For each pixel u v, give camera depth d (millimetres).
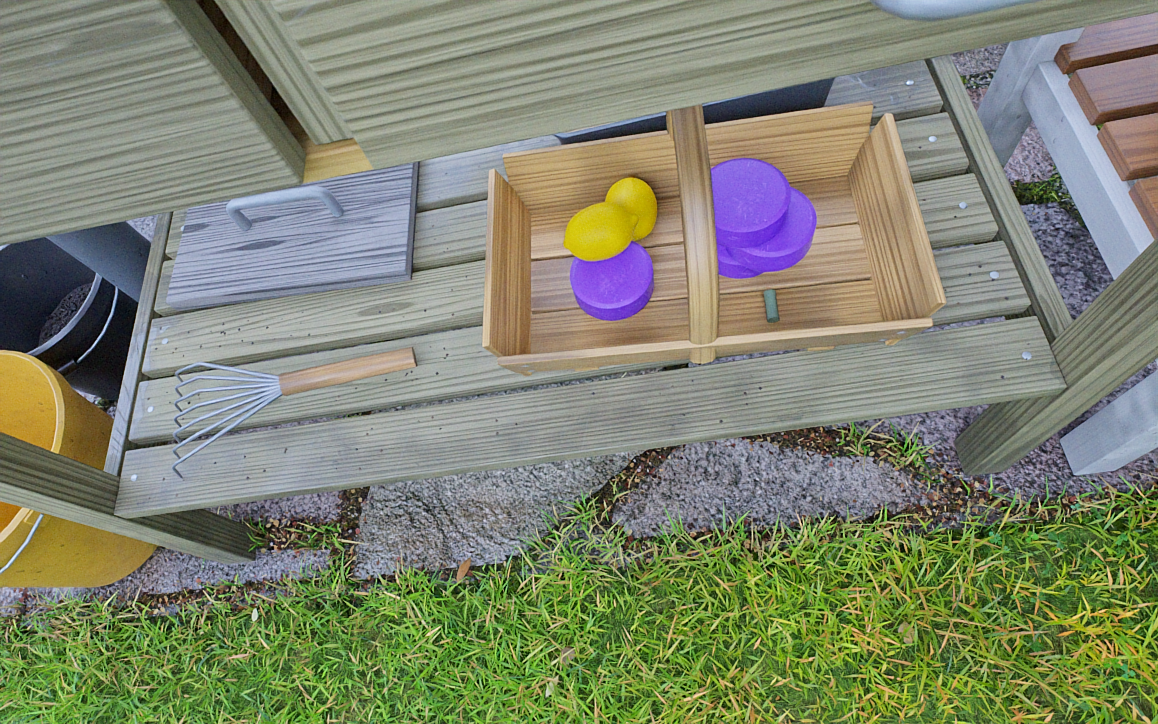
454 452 700
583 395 698
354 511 986
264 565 983
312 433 741
